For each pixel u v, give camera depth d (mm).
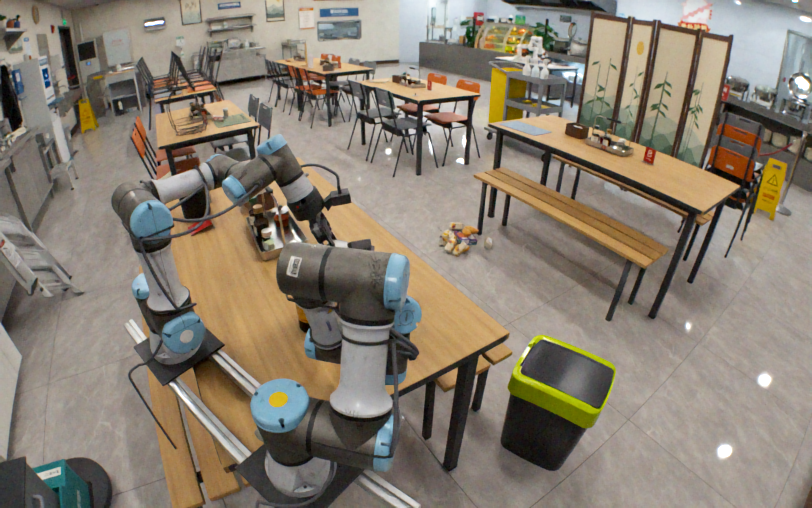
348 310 512
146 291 762
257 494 1299
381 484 646
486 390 1755
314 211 848
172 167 2607
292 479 592
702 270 2549
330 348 655
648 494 1255
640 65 3201
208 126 2827
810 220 3367
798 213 3507
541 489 1331
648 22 2954
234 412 795
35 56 4224
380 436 524
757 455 1296
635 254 1919
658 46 2948
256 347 965
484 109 6487
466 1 12291
